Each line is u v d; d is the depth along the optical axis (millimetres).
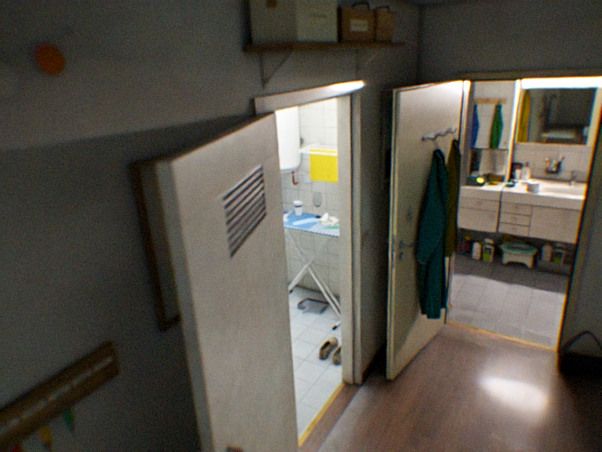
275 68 1772
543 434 2689
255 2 1531
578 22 2666
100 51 1135
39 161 1045
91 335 1232
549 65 2807
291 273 4545
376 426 2795
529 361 3306
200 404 1159
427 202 2923
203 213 1087
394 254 2829
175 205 965
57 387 1152
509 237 5092
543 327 3694
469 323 3792
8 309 1036
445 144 3055
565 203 4224
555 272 4549
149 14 1242
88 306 1210
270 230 1681
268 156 1628
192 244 1033
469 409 2894
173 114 1363
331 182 3618
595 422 2760
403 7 2829
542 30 2770
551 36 2755
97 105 1148
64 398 1174
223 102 1544
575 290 3140
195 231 1046
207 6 1420
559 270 4519
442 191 2862
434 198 2846
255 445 1569
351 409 2937
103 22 1131
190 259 1025
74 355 1197
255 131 1471
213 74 1484
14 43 968
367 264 2952
